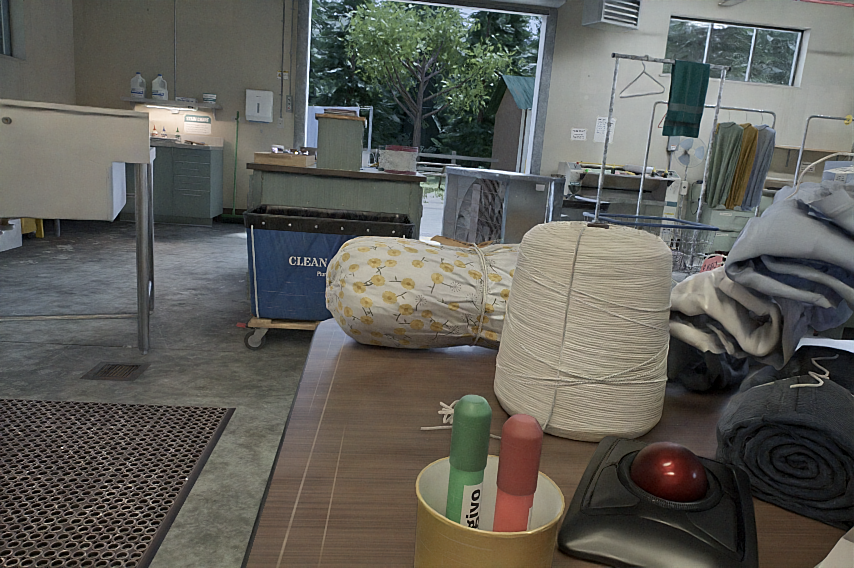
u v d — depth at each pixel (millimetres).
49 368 2523
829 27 7551
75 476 1740
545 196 3259
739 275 522
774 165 7860
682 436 570
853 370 553
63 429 2007
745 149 5474
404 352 746
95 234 5781
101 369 2551
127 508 1627
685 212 7887
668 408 635
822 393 483
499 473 316
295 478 446
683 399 664
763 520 440
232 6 6902
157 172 6647
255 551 363
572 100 7459
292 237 2778
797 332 607
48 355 2664
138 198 2605
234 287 4151
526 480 309
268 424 2180
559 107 7463
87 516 1569
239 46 6996
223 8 6898
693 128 3750
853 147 5882
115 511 1599
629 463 433
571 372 529
